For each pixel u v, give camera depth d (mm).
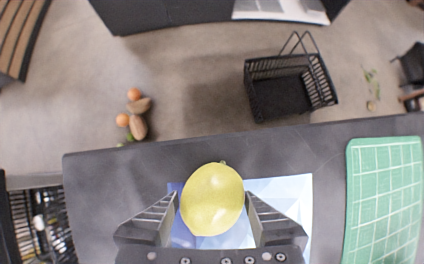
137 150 244
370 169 250
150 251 96
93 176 236
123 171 239
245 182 243
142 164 242
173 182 240
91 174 236
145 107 931
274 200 241
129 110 926
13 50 820
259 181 244
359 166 250
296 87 1055
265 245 110
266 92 1041
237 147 250
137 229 119
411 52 892
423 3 1277
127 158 242
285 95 1044
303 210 240
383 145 258
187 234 230
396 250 228
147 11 822
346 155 252
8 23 697
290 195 243
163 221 135
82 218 226
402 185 248
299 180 246
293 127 261
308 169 249
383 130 265
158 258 91
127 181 238
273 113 1024
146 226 134
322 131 258
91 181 235
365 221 237
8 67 800
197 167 244
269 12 1008
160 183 240
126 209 232
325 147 255
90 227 224
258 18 1084
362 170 249
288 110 1031
